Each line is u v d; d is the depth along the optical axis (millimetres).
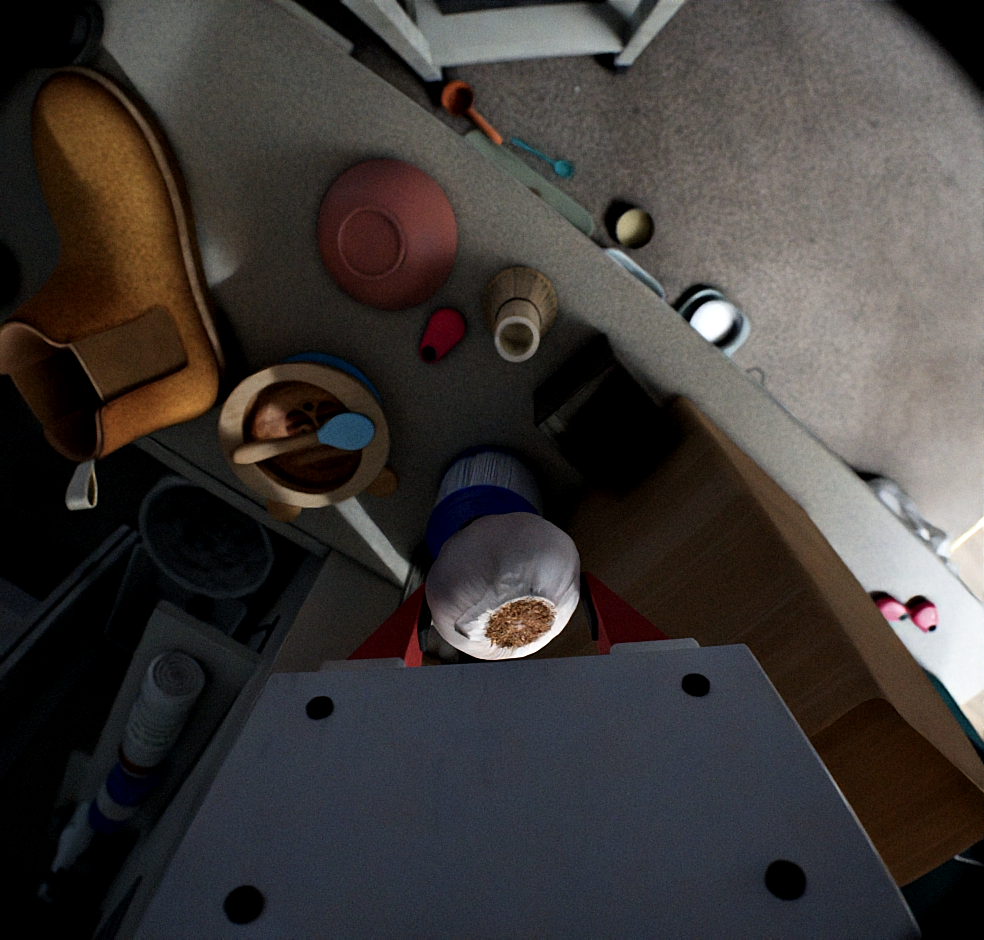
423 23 900
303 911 79
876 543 542
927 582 562
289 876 84
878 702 359
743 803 90
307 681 132
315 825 94
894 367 1344
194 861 87
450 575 180
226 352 469
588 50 918
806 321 1311
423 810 96
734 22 1022
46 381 355
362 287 416
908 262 1219
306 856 88
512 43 908
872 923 66
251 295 465
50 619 1374
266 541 1241
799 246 1229
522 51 923
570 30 892
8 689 1274
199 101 392
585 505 504
